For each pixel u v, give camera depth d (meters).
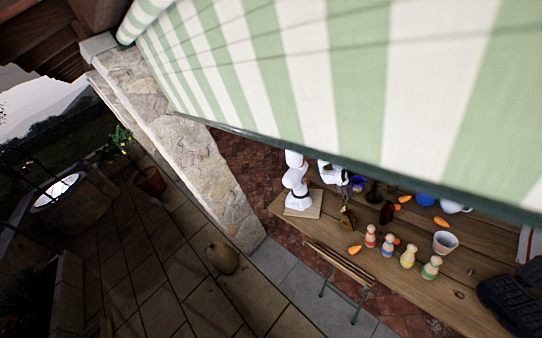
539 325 0.703
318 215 1.452
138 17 0.597
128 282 2.462
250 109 0.578
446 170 0.287
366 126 0.342
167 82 0.958
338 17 0.266
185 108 1.013
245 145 4.084
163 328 1.905
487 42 0.182
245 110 0.601
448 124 0.250
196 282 2.173
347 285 1.687
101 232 3.473
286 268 1.976
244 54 0.450
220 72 0.565
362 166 0.393
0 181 9.971
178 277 2.293
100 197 3.906
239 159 3.767
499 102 0.202
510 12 0.163
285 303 1.742
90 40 0.868
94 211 3.742
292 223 1.496
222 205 1.728
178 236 2.792
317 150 0.472
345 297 1.626
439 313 0.860
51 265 2.733
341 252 1.217
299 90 0.400
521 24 0.162
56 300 2.158
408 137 0.299
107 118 12.680
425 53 0.222
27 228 3.363
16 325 1.783
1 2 0.478
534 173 0.215
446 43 0.204
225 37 0.462
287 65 0.380
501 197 0.255
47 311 2.126
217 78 0.598
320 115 0.402
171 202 3.457
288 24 0.329
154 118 1.167
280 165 3.235
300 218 1.504
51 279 2.509
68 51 1.658
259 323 1.688
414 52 0.229
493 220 1.052
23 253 2.924
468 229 1.065
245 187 3.112
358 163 0.399
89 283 2.655
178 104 1.058
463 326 0.802
